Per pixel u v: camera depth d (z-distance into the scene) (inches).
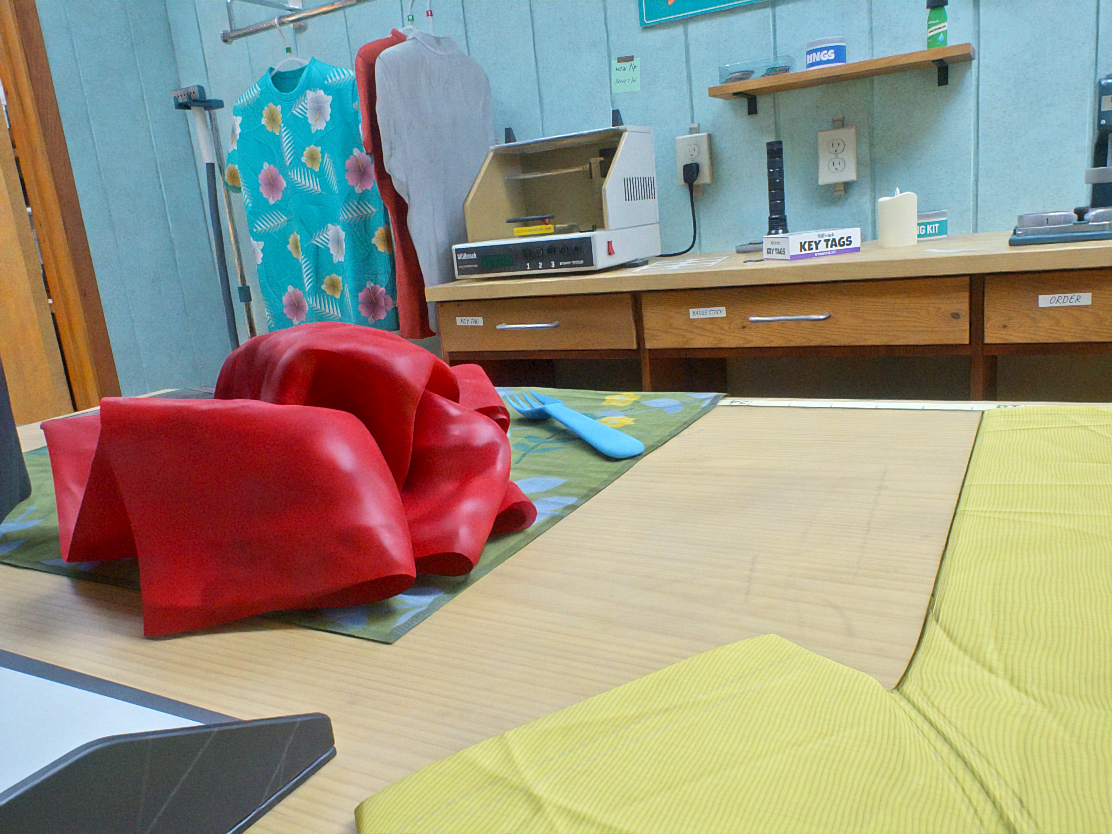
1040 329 53.53
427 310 84.80
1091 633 9.16
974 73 69.17
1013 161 69.13
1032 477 13.89
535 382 90.80
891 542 12.39
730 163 80.13
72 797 6.29
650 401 22.31
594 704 8.66
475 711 9.21
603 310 67.99
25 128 97.18
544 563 12.94
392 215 78.70
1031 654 8.94
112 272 104.72
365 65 75.03
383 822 7.39
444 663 10.29
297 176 91.13
